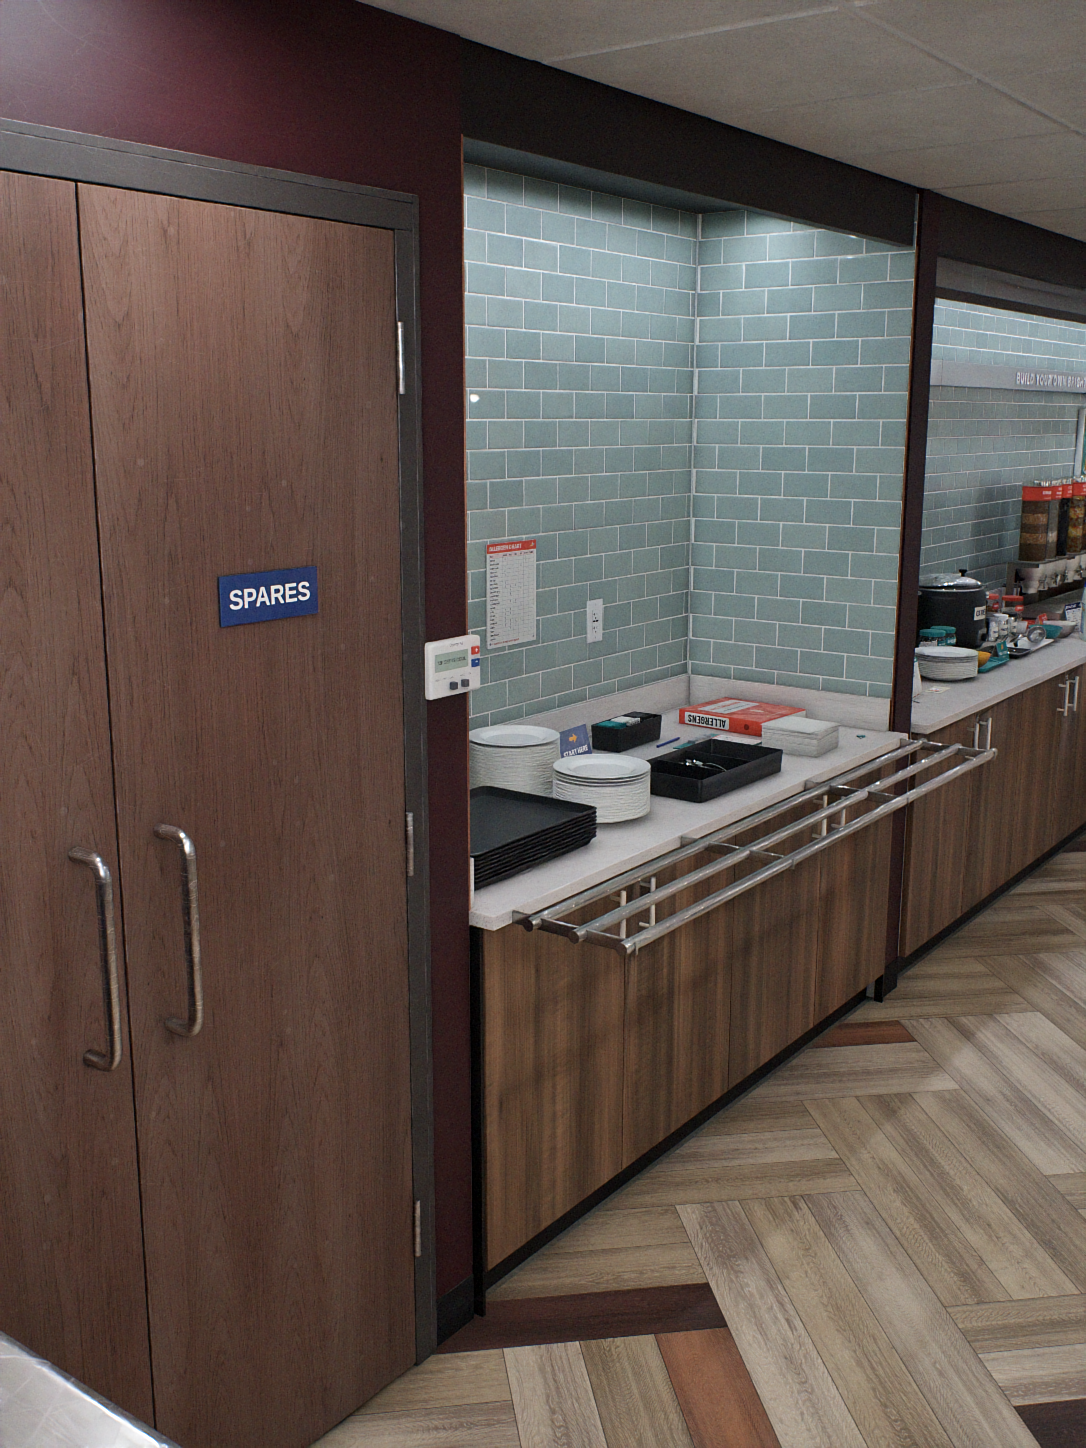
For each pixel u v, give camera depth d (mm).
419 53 2315
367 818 2429
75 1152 2022
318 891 2354
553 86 2632
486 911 2719
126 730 2001
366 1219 2561
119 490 1941
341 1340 2548
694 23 2316
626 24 2322
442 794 2602
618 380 4154
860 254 4103
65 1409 180
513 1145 2896
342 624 2321
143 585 1993
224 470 2083
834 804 3480
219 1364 2307
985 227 4427
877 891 4298
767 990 3767
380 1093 2548
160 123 1934
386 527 2376
